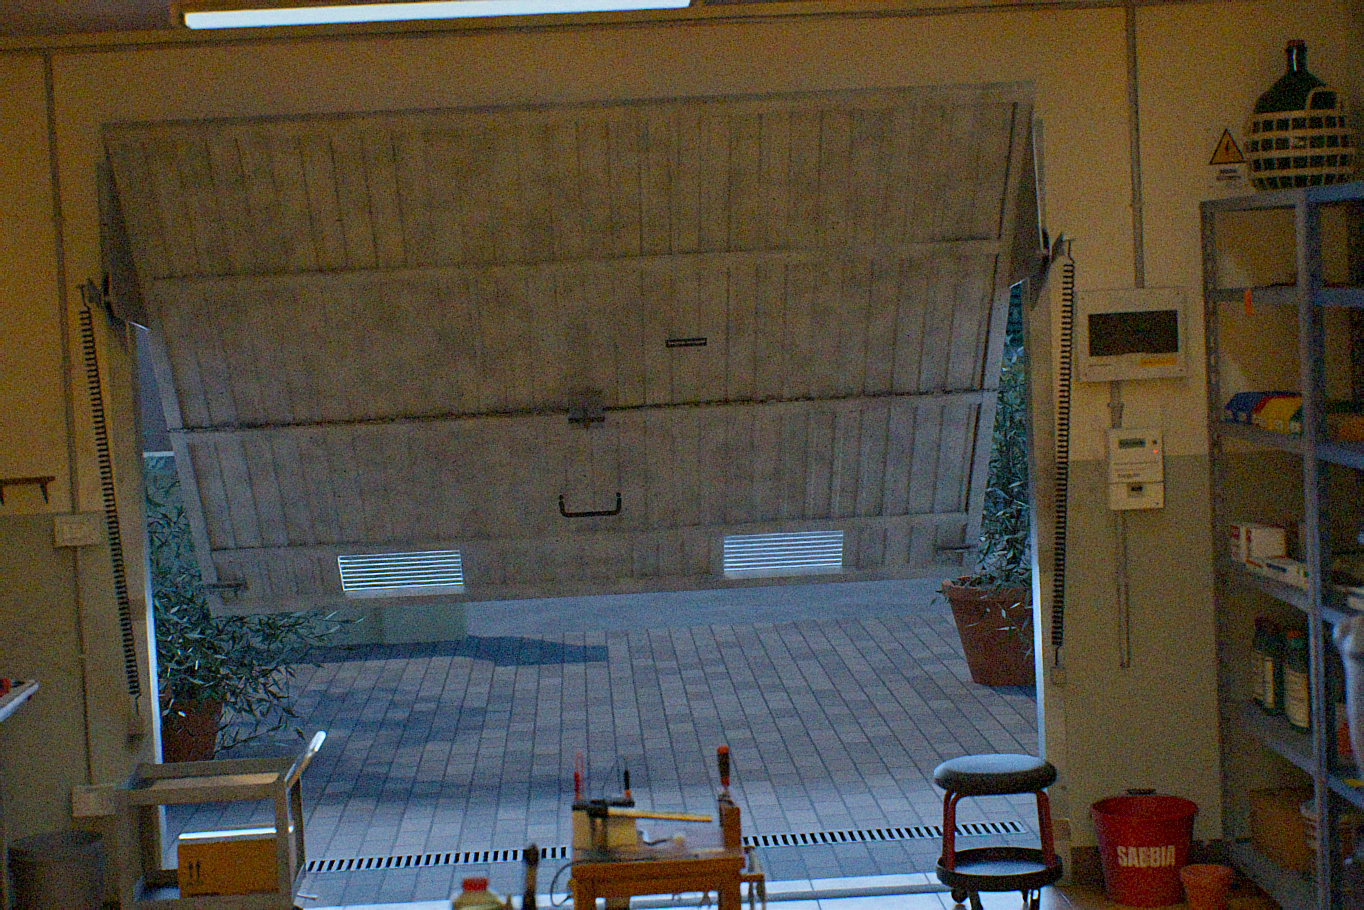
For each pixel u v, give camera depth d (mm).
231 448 7867
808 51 7206
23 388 7177
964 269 7475
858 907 7250
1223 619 7247
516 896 7573
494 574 8399
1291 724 6770
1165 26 7242
